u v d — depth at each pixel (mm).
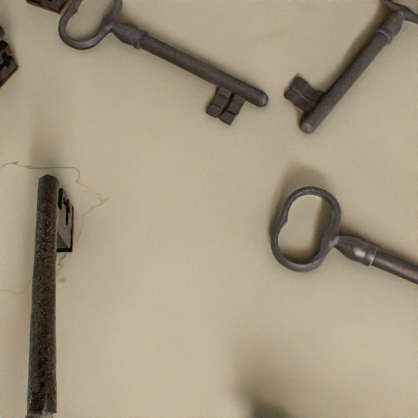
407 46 450
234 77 431
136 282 394
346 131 427
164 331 384
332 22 457
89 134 428
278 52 448
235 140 425
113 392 372
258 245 401
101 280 395
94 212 410
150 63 446
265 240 402
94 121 431
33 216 409
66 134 428
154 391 372
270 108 433
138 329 384
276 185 415
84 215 409
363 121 430
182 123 430
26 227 407
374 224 405
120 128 429
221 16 459
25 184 416
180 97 437
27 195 414
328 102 423
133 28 441
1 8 465
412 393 369
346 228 404
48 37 455
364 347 379
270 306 388
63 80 442
